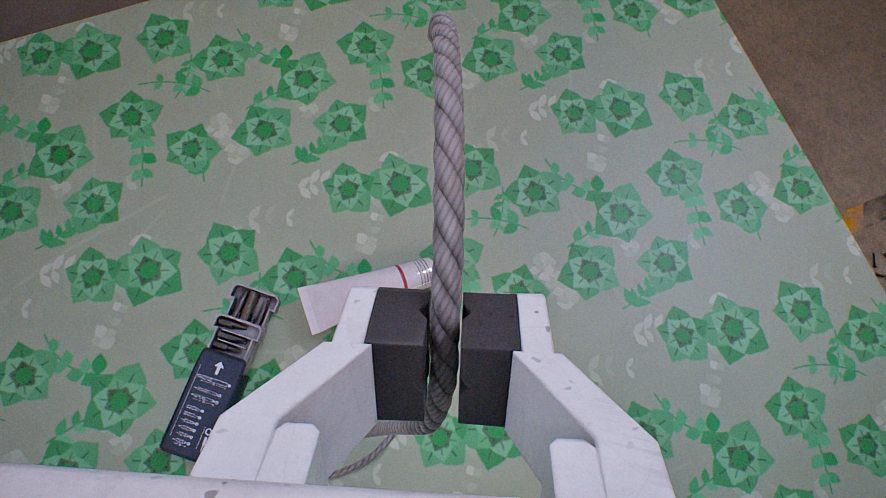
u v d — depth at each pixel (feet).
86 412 1.584
